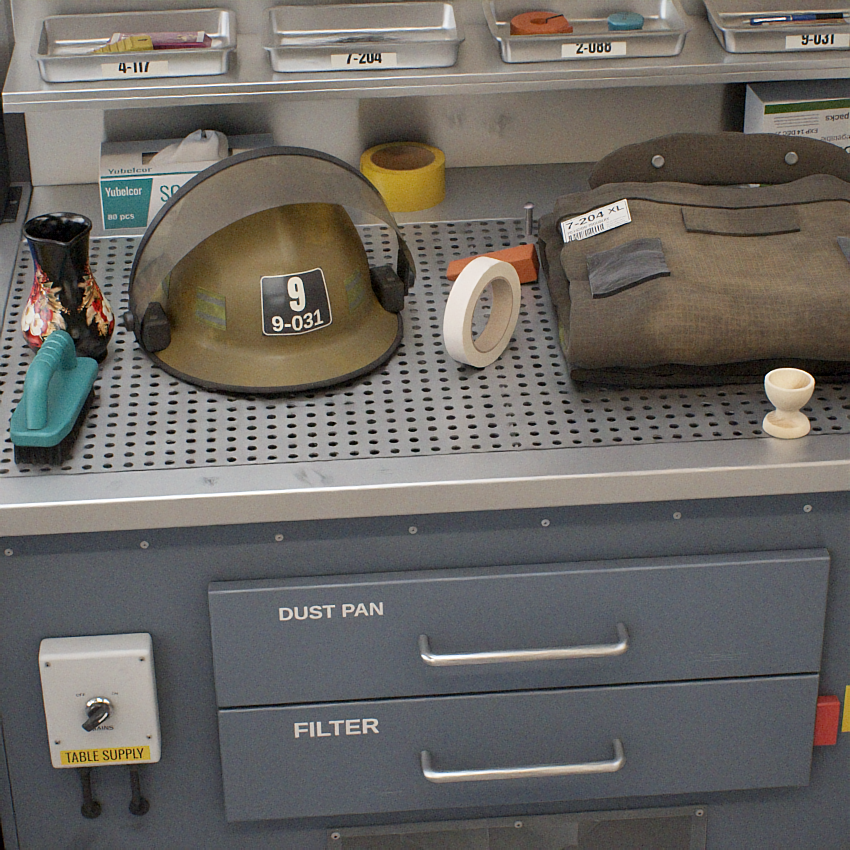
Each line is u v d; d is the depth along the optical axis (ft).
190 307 7.313
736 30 8.136
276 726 7.160
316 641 7.003
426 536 6.923
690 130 8.874
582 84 8.142
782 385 6.963
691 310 6.964
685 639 7.120
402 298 7.630
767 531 7.021
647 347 6.976
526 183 8.726
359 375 7.255
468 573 6.951
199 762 7.299
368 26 8.449
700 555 7.025
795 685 7.252
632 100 8.788
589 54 8.157
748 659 7.182
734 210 7.644
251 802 7.310
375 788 7.324
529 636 7.063
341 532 6.889
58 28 8.358
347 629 6.990
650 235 7.433
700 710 7.272
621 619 7.059
